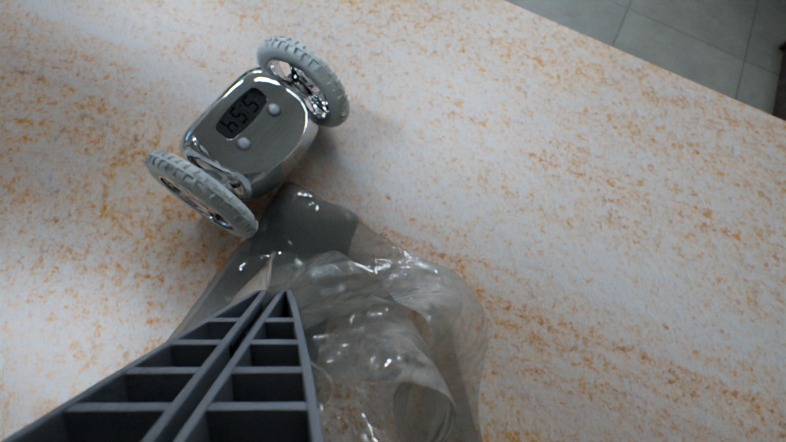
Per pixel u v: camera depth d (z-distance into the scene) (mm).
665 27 1517
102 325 320
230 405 88
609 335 357
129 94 395
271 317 132
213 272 343
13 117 375
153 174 303
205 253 348
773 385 356
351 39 447
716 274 389
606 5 1528
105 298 327
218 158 304
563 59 468
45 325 316
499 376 335
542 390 335
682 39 1503
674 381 348
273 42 327
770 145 452
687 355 358
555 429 325
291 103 332
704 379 351
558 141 426
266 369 101
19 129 371
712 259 394
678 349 359
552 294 365
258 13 447
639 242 393
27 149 365
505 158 412
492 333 348
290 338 127
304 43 439
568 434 325
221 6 446
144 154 375
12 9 417
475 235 378
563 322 357
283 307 147
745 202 422
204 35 430
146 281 335
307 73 329
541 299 363
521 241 381
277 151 317
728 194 423
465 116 426
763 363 362
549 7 1494
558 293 366
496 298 359
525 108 437
